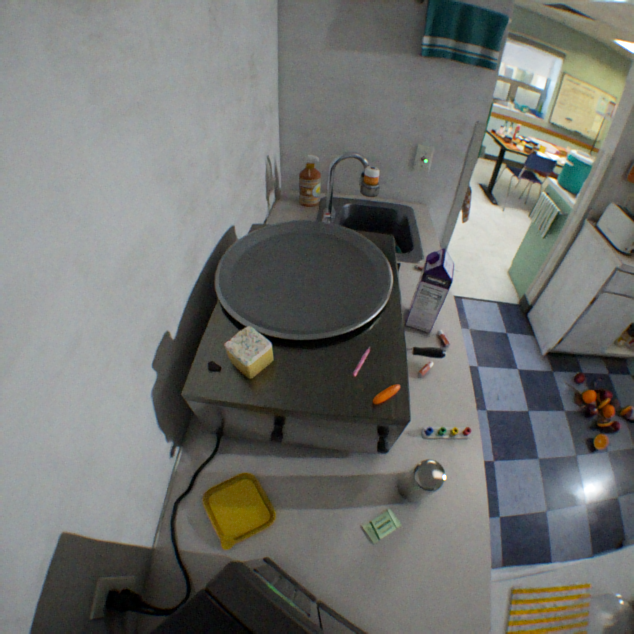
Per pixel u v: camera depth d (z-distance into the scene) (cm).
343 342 54.6
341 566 45.5
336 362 51.8
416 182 122.2
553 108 356.8
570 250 164.4
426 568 44.8
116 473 36.8
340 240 74.1
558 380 176.0
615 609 37.4
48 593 18.9
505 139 286.2
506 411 162.4
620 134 105.9
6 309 19.6
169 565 42.8
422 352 63.5
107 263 34.0
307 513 51.9
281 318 57.4
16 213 19.2
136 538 39.8
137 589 37.1
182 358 58.7
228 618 19.5
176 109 41.8
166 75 36.2
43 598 17.9
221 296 58.2
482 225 297.0
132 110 31.7
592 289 143.1
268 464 57.9
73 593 22.8
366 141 111.8
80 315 30.1
